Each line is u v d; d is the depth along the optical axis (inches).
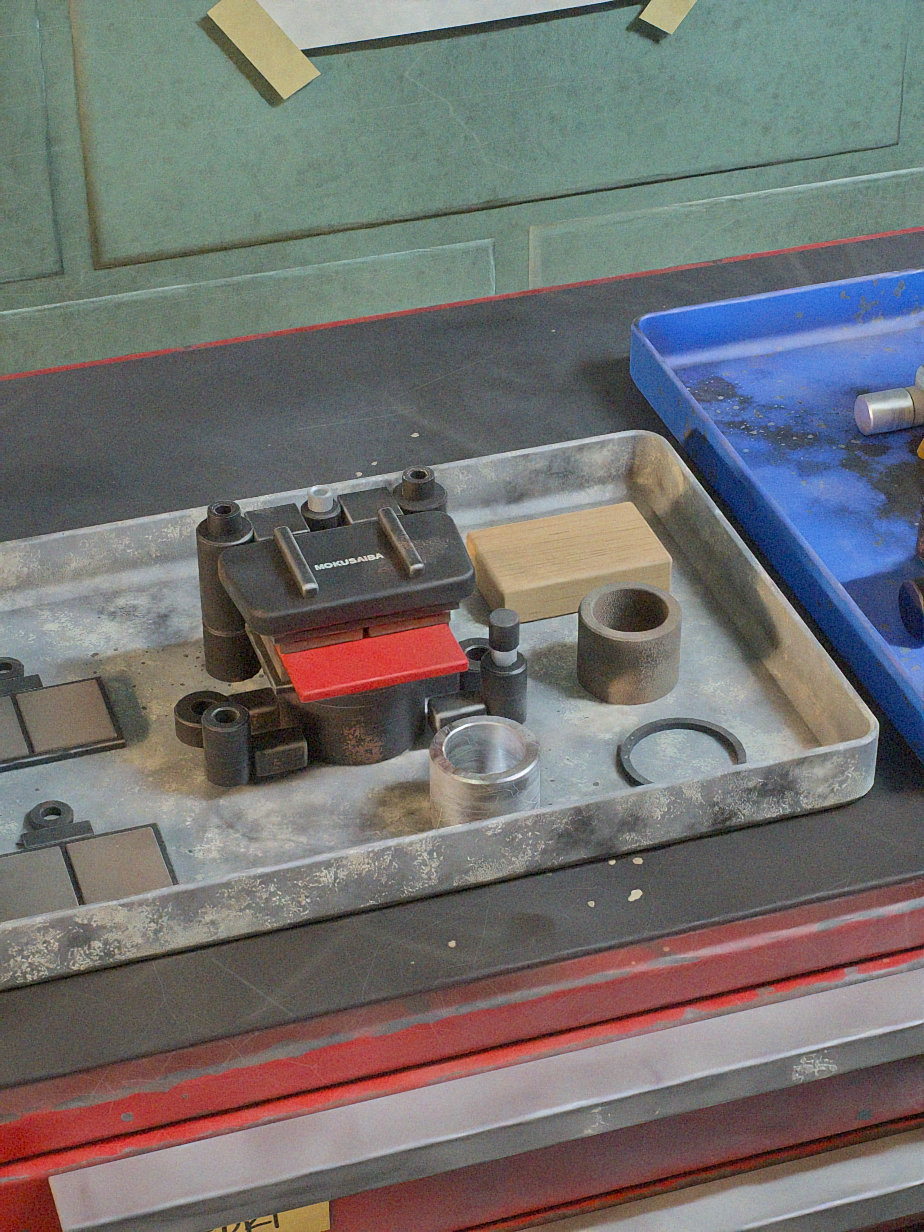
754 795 37.25
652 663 39.38
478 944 35.79
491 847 36.23
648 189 50.70
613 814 36.61
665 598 39.89
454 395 47.27
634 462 44.30
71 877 36.43
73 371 47.99
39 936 34.61
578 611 39.68
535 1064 35.54
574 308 49.79
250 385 47.57
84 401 47.15
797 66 50.19
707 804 37.06
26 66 45.50
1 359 48.31
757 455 45.34
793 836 37.57
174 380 47.72
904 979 36.84
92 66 45.79
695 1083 35.43
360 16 46.66
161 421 46.60
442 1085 35.24
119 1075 34.02
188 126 46.95
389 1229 36.52
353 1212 36.11
